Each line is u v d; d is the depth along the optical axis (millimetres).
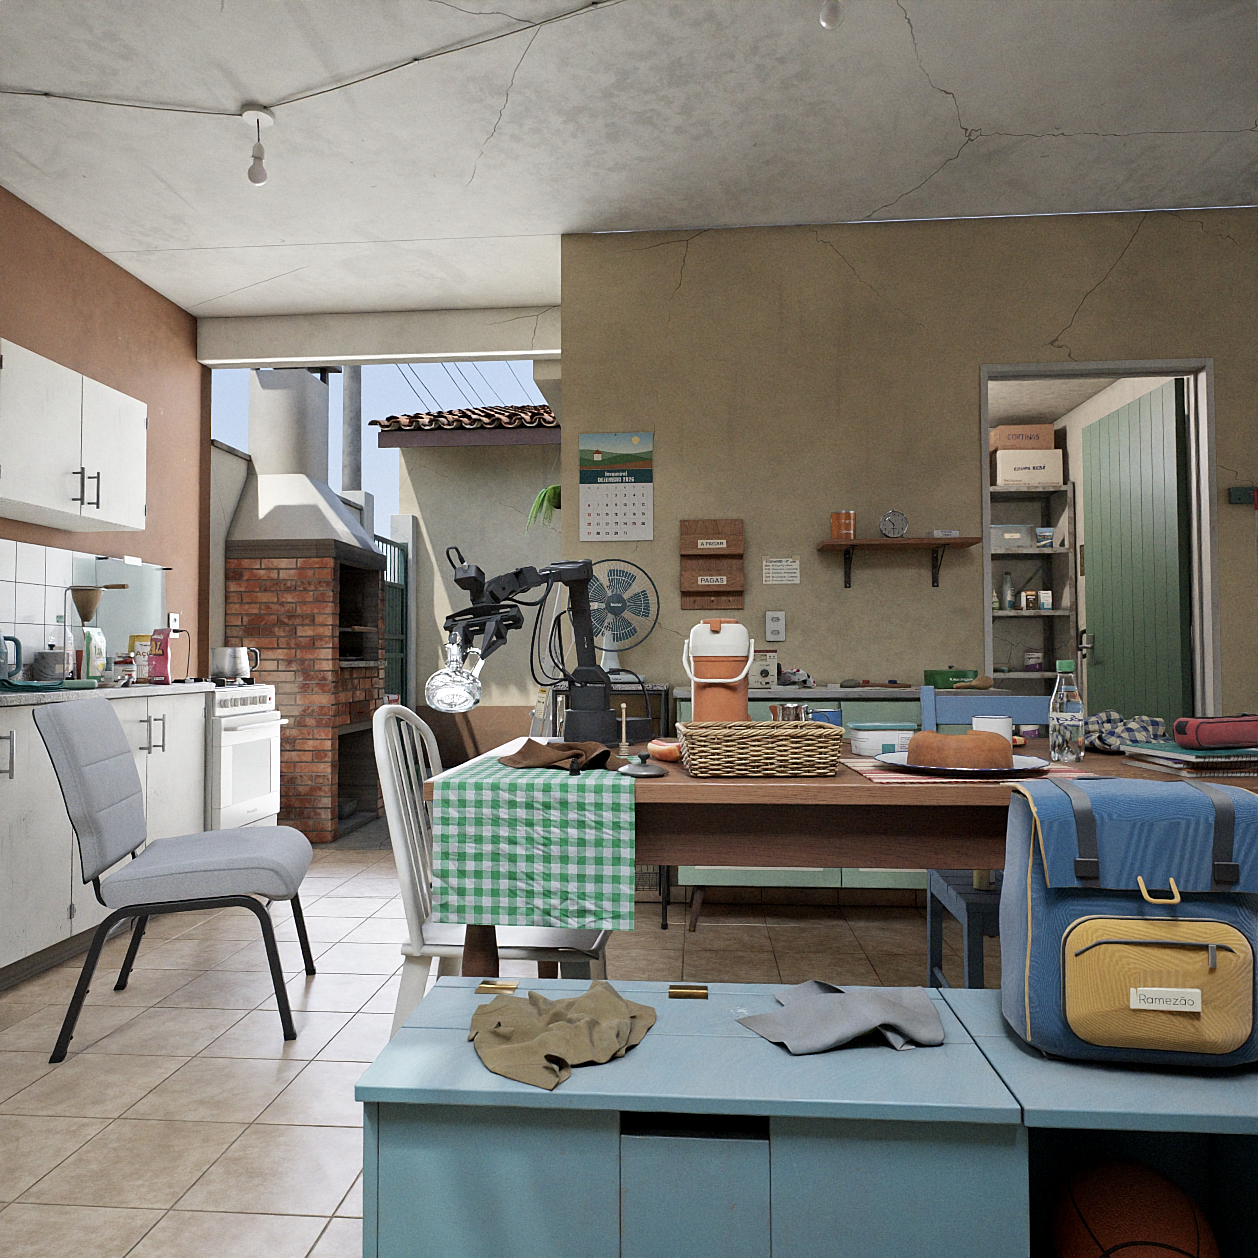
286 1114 1946
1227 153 3144
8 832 2599
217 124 2950
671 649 3636
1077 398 5009
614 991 1346
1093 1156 1375
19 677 3370
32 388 3053
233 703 3793
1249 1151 1261
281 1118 1929
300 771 4819
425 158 3155
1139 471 3921
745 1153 1083
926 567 3568
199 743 3599
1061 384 4749
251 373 5158
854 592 3587
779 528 3618
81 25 2486
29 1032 2379
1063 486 5218
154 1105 1986
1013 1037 1238
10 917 2604
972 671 3274
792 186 3353
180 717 3468
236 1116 1938
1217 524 3488
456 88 2768
